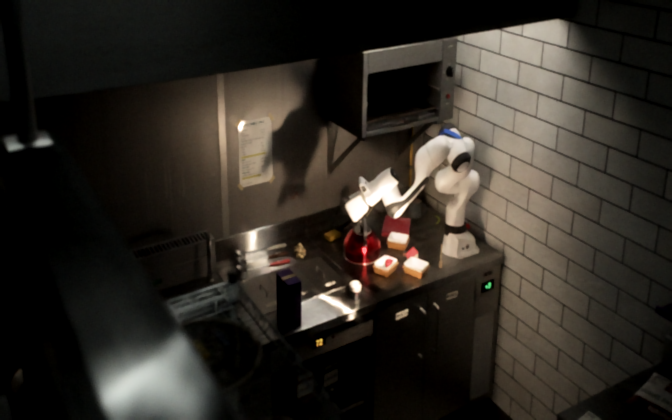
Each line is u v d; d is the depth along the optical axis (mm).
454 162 3671
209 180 3868
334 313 3568
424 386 4036
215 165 3865
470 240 4100
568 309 3768
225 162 3890
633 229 3360
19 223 1434
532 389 4088
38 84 2253
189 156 3771
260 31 2607
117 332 991
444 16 3054
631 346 3466
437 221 4473
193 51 2490
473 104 4180
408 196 3654
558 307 3826
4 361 3294
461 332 4094
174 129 3690
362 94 3741
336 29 2779
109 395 879
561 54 3578
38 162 1512
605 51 3359
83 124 3443
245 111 3883
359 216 3693
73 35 2271
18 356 3234
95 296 1070
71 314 1029
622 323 3489
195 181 3825
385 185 3607
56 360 1232
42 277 1247
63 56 2271
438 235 4310
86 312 1033
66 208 1325
